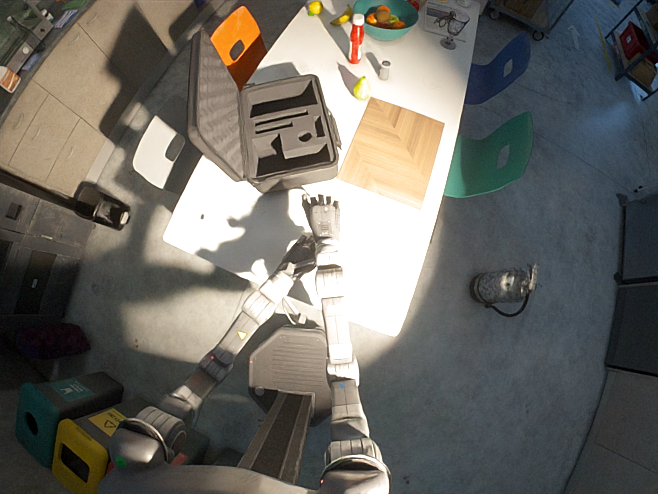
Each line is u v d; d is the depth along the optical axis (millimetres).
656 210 1227
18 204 977
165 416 459
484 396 1397
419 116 913
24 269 1101
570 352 1421
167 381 1438
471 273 1537
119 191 1677
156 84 1855
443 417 1382
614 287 1490
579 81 1849
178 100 925
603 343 1419
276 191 866
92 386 1225
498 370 1423
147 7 1356
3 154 915
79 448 798
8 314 1028
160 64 1798
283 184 815
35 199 1073
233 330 648
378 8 946
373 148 888
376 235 835
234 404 1416
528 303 1493
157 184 972
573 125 1744
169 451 399
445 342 1466
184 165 1091
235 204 861
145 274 1563
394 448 1354
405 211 848
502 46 1901
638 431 929
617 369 1277
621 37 1803
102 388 1266
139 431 395
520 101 1777
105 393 1247
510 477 1277
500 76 1134
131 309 1522
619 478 883
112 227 1537
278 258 827
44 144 1147
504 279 1164
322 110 808
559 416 1341
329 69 961
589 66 1900
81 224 1456
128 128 1779
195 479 340
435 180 867
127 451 339
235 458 1281
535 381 1398
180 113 965
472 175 1148
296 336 1249
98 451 814
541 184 1641
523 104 1772
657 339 1021
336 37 999
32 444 785
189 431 1340
